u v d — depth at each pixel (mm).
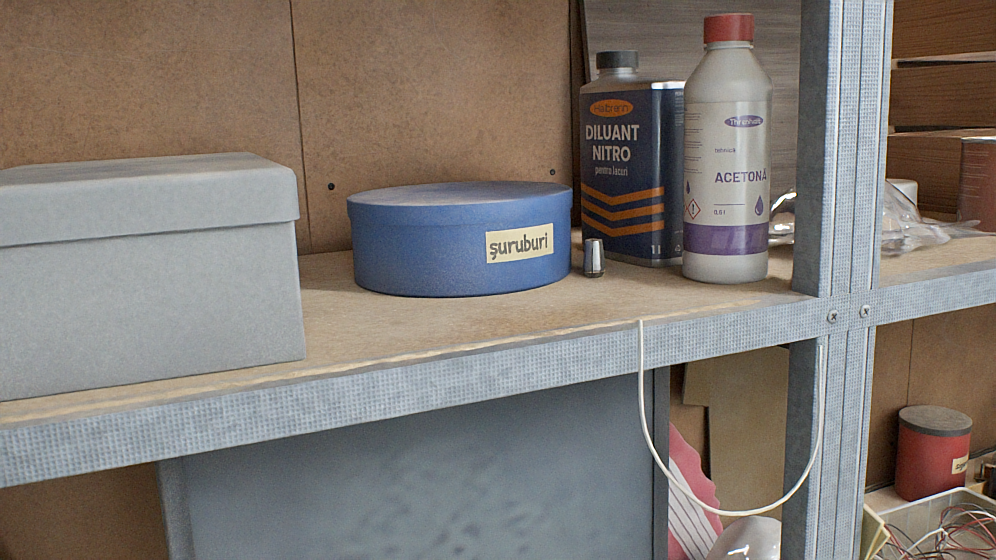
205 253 436
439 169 874
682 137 676
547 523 632
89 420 386
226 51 768
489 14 865
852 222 563
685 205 634
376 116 837
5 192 393
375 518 572
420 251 605
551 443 626
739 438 1098
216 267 440
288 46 790
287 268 454
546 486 631
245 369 455
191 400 405
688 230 632
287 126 803
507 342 486
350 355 474
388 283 625
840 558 622
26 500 767
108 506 799
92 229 410
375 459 567
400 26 830
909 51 972
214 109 773
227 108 777
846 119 544
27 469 379
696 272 629
